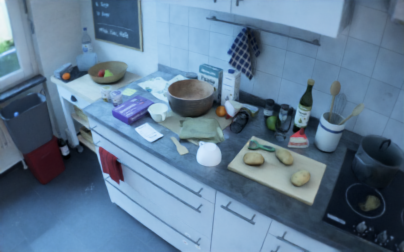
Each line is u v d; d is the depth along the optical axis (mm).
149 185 1371
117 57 2063
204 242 1324
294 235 905
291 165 1061
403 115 1011
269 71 1347
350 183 992
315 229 826
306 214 881
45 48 1963
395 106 1020
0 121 1821
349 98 1150
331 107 1142
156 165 1230
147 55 1844
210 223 1195
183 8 1469
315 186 965
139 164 1327
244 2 897
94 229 1757
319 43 1122
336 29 754
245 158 1049
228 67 1486
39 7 1761
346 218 850
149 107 1301
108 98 1450
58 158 2111
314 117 1309
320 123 1143
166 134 1240
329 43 1093
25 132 1757
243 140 1221
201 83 1445
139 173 1293
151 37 1740
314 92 1249
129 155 1348
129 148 1313
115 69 1965
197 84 1458
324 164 1066
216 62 1518
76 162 2317
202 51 1539
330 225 830
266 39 1272
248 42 1339
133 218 1871
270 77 1360
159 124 1304
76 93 1758
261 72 1378
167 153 1132
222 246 1238
